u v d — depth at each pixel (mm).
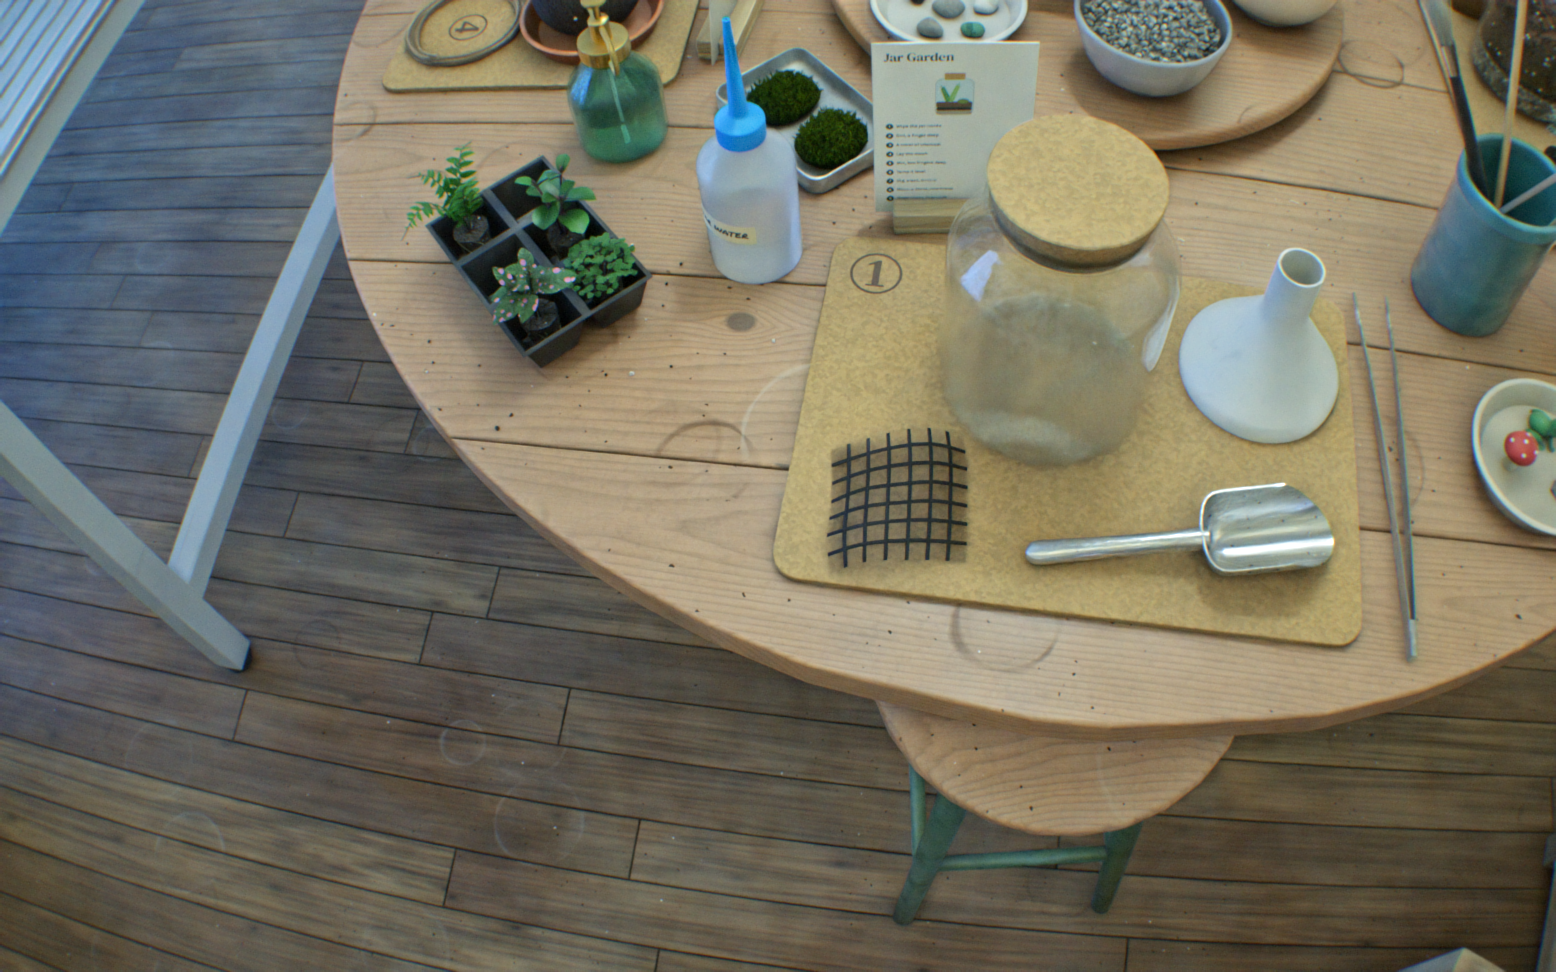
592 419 793
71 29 1135
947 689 693
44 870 1564
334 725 1658
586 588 1735
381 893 1545
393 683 1684
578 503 765
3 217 1076
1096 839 1520
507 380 813
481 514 1803
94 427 1941
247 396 1664
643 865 1544
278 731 1658
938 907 1494
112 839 1586
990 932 1474
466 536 1787
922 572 721
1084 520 730
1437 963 797
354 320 1997
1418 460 740
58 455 1920
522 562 1761
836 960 1471
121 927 1522
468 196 801
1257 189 854
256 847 1576
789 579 731
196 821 1597
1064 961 1448
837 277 826
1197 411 760
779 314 823
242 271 2077
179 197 2192
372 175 918
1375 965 1400
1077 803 933
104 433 1933
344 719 1662
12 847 1582
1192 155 872
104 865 1567
